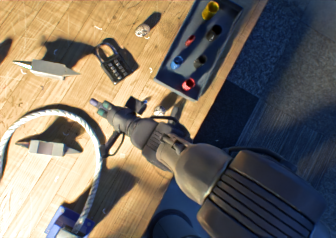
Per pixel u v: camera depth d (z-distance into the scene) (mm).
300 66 1772
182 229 1072
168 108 724
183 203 1331
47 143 639
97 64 706
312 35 1802
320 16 1821
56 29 699
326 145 1754
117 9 725
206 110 739
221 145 1655
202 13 749
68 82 692
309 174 1722
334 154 1757
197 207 1340
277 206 249
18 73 677
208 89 745
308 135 1742
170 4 748
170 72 730
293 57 1770
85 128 680
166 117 500
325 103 1777
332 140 1763
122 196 689
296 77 1762
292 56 1770
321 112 1768
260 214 250
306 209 252
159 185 705
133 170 698
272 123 1714
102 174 686
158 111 688
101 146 524
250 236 248
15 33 683
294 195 250
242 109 1693
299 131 1736
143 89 719
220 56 757
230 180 275
